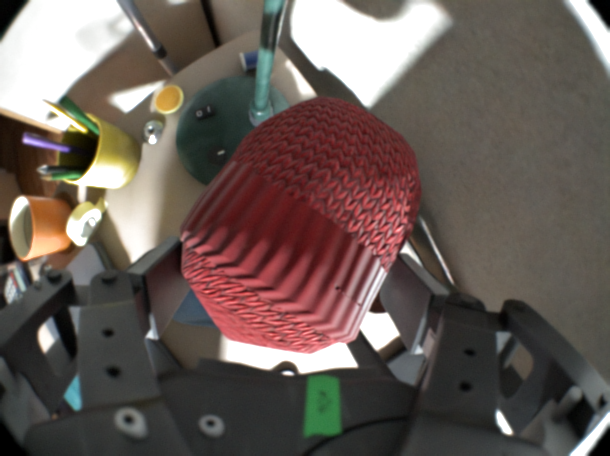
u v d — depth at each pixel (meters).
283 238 0.077
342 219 0.083
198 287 0.078
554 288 0.156
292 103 0.318
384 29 0.178
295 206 0.081
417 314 0.075
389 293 0.100
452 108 0.179
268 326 0.077
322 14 0.229
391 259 0.096
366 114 0.100
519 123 0.125
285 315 0.076
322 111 0.095
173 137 0.304
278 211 0.080
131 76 0.601
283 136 0.089
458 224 0.274
